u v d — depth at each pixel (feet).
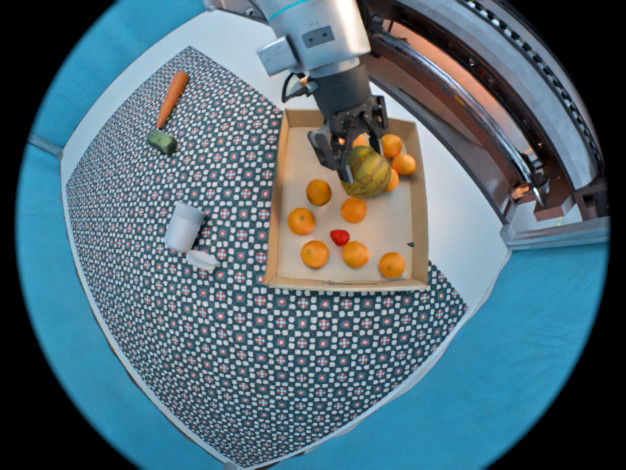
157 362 1.302
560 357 0.366
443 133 4.527
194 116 1.638
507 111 3.135
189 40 1.883
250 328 1.375
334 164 0.851
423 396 1.113
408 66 3.898
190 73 1.743
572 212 4.297
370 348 1.361
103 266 1.421
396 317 1.395
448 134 4.528
